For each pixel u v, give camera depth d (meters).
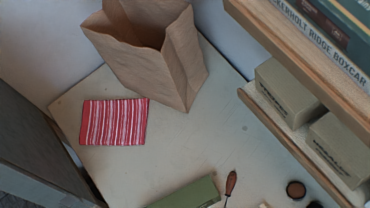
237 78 1.272
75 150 1.346
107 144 1.307
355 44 0.400
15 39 1.158
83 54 1.359
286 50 0.474
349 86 0.448
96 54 1.394
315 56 0.470
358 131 0.438
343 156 0.614
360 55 0.404
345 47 0.419
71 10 1.190
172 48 1.023
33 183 0.893
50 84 1.381
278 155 1.159
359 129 0.433
